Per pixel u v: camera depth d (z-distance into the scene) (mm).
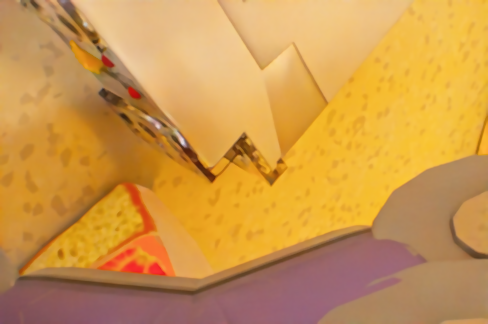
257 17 158
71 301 60
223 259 217
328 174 234
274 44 164
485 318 54
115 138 177
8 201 165
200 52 152
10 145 161
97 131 173
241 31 157
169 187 193
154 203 171
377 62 228
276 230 228
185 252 165
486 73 270
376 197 255
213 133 163
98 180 178
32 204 169
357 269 59
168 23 145
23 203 168
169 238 163
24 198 168
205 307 58
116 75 153
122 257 162
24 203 168
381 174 252
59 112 165
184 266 159
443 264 58
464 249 60
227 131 165
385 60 230
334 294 57
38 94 160
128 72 145
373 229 63
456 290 56
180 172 194
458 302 55
